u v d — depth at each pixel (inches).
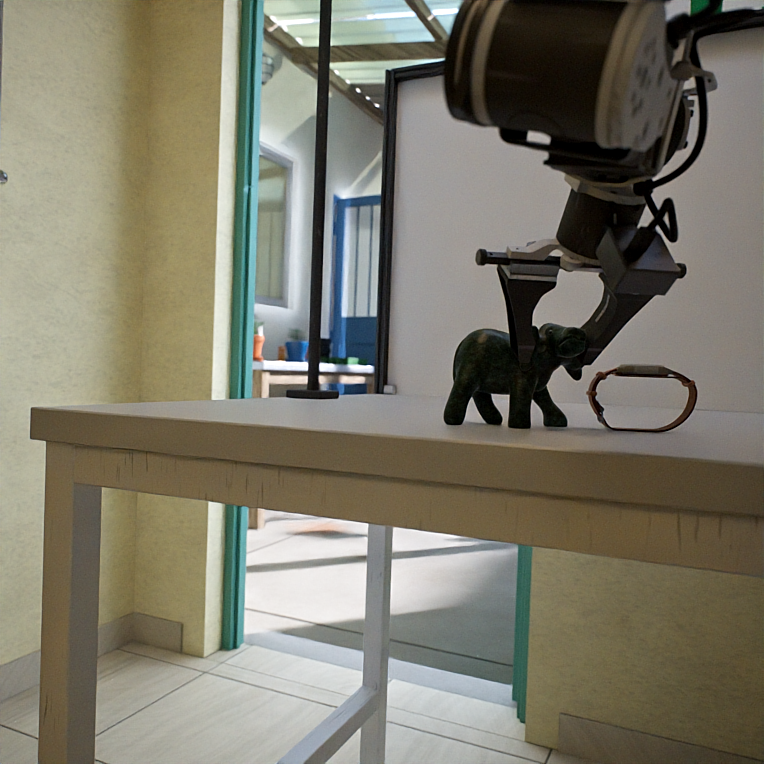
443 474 19.64
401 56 166.96
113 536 79.69
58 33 70.33
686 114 19.22
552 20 11.79
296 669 76.67
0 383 66.15
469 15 12.43
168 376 80.73
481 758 60.28
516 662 70.00
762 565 16.69
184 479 23.99
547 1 12.04
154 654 79.30
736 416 38.74
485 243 51.51
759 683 55.33
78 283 73.82
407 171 54.08
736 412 43.92
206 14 78.18
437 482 19.77
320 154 42.11
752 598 55.51
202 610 78.78
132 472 24.97
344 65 197.80
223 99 77.78
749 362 44.34
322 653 81.23
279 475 22.37
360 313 204.96
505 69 12.20
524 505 19.08
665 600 58.23
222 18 77.25
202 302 78.59
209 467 23.54
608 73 11.35
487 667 78.96
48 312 70.63
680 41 45.93
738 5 50.83
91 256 75.22
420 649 83.39
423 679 75.33
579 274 48.70
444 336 52.88
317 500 21.79
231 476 23.16
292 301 190.53
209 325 78.19
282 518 152.56
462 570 117.35
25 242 67.94
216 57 77.62
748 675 55.65
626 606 59.54
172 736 62.05
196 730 63.21
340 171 210.57
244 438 22.46
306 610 95.37
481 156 51.61
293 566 116.17
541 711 62.65
